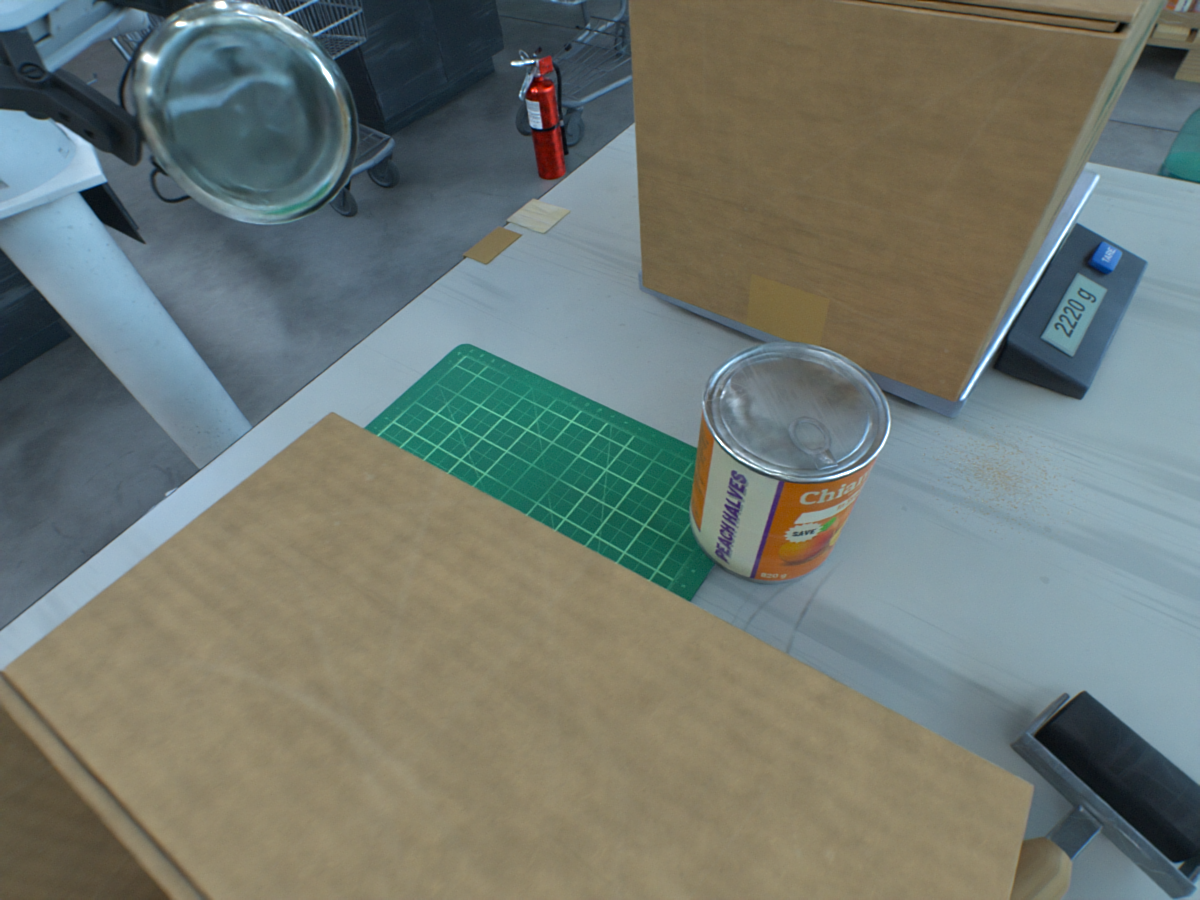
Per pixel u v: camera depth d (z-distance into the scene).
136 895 0.276
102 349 1.126
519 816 0.161
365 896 0.151
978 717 0.375
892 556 0.441
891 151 0.378
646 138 0.473
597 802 0.162
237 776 0.170
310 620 0.200
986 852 0.151
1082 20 0.294
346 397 0.585
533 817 0.161
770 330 0.522
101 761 0.175
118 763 0.174
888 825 0.156
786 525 0.377
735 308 0.529
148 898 0.282
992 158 0.350
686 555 0.452
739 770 0.165
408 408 0.564
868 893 0.147
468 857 0.156
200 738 0.178
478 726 0.176
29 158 0.899
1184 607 0.402
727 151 0.441
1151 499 0.449
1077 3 0.294
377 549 0.216
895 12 0.333
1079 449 0.479
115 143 0.342
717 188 0.465
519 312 0.635
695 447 0.509
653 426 0.531
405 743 0.174
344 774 0.169
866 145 0.384
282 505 0.230
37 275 1.011
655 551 0.456
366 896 0.151
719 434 0.366
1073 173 0.448
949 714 0.377
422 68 2.702
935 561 0.436
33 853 0.229
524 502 0.492
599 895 0.149
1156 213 0.637
